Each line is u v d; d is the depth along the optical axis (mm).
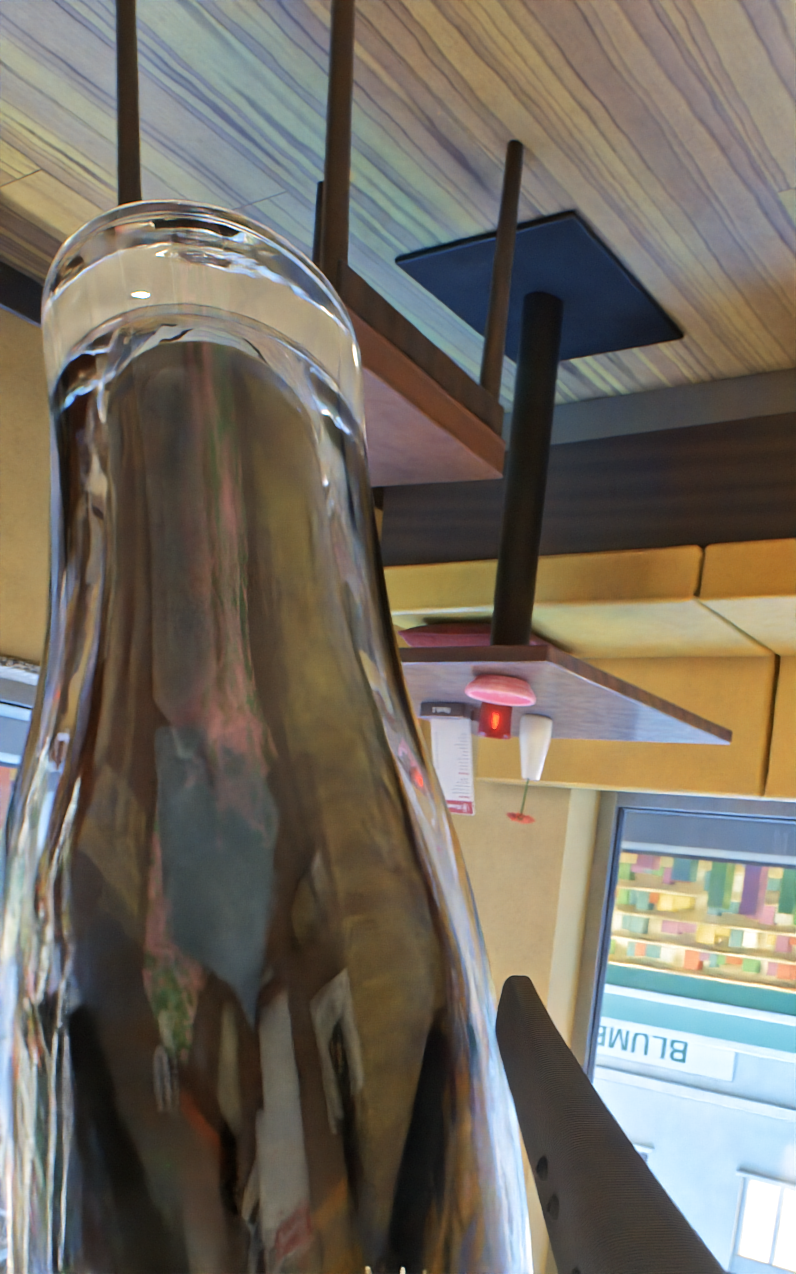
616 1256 100
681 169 1616
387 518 2691
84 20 1464
